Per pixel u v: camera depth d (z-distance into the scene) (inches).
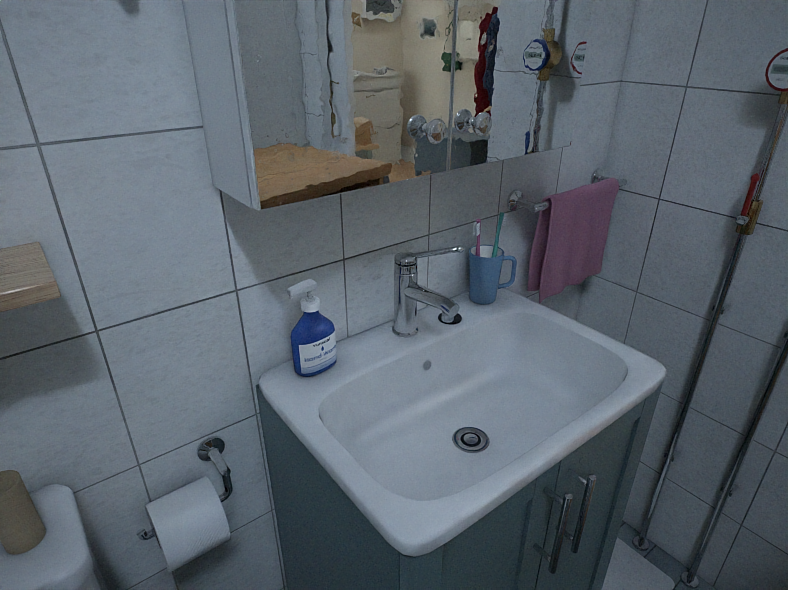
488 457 35.92
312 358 34.23
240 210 30.58
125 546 34.40
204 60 24.71
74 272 26.39
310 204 33.32
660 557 59.65
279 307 34.81
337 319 38.34
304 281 33.07
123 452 31.78
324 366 35.16
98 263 26.93
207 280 30.95
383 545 25.94
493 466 35.15
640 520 61.87
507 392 42.03
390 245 38.82
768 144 39.68
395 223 38.31
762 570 51.55
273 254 33.03
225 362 33.83
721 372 49.15
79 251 26.18
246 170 24.61
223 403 34.93
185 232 29.09
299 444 31.96
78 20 22.76
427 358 39.07
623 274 54.37
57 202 24.81
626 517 63.45
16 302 20.49
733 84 41.75
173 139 26.91
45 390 27.66
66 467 29.94
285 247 33.37
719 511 51.60
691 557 57.69
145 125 25.88
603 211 49.34
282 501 39.11
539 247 47.13
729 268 44.37
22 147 23.22
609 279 55.86
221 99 24.42
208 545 32.42
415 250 40.60
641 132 48.66
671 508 57.93
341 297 37.79
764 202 42.38
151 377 31.07
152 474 33.62
